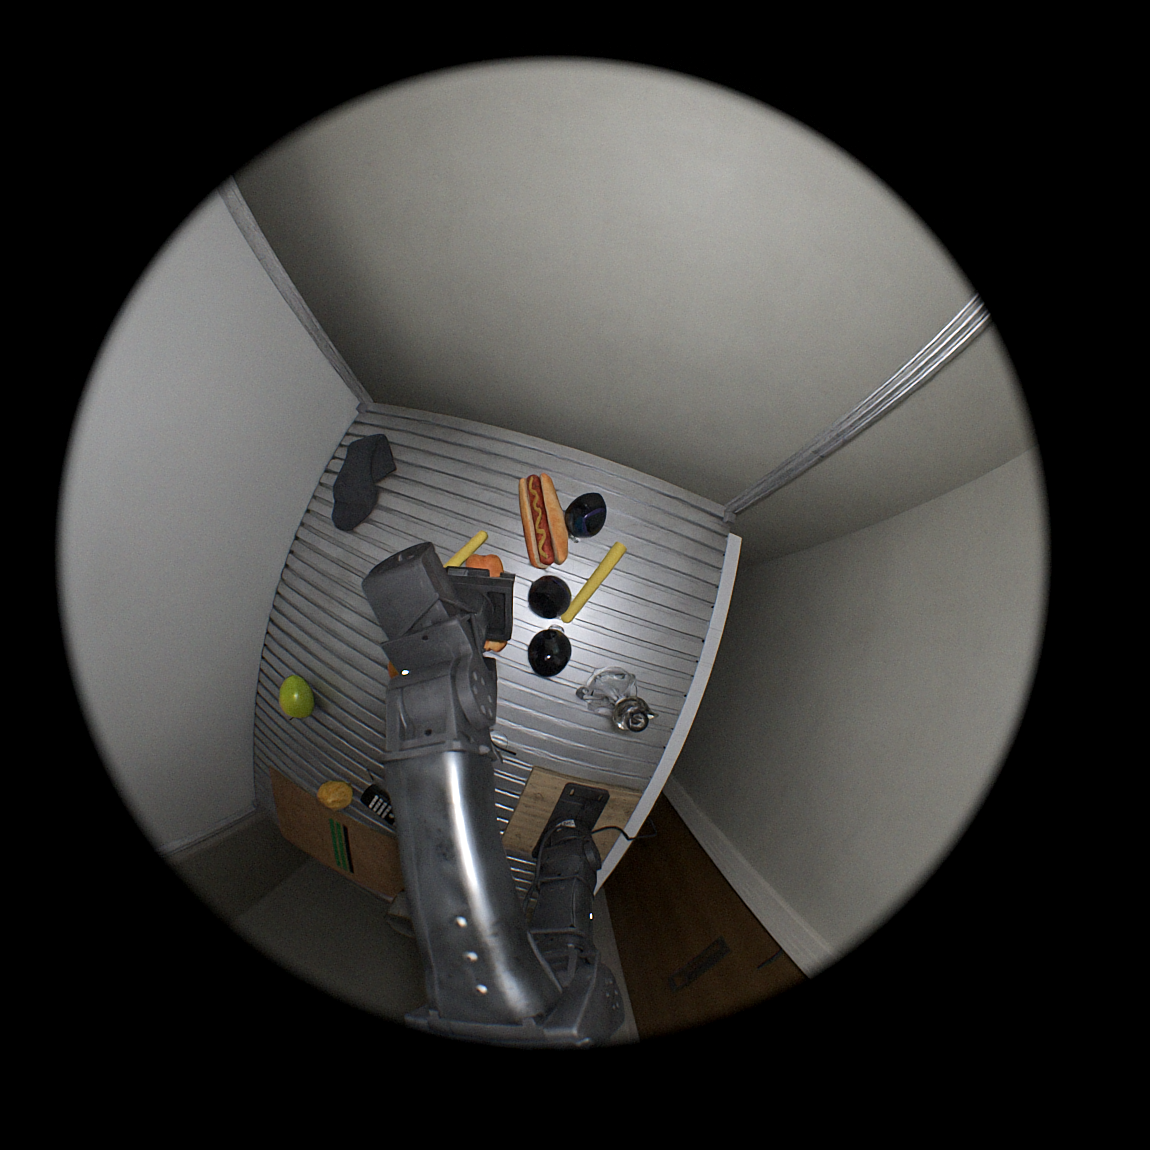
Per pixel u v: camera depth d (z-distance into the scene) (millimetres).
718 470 553
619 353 383
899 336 109
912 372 92
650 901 565
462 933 52
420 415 538
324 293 324
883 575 353
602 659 446
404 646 198
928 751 114
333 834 337
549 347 416
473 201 174
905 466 243
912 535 286
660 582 473
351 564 472
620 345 367
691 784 705
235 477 295
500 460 515
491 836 109
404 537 496
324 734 399
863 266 78
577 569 476
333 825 344
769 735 523
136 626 116
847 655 396
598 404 517
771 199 80
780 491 508
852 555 461
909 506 293
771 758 473
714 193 106
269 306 204
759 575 861
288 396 343
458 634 203
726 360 311
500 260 267
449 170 125
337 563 484
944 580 193
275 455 369
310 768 377
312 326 299
